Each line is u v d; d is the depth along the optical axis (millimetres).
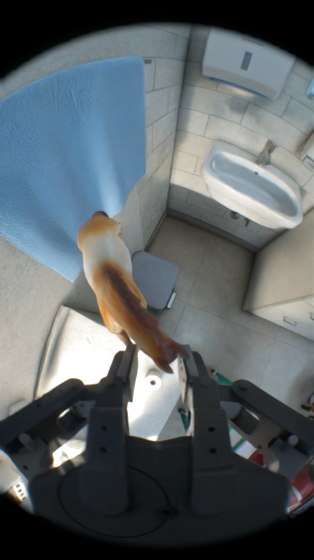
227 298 1310
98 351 463
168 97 354
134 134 275
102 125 171
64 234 257
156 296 854
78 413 59
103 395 60
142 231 1001
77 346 461
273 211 505
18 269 243
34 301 323
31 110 58
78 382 65
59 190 190
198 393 64
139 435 405
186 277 1325
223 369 1183
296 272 746
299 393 1136
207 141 644
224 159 610
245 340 1243
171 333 1226
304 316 784
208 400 60
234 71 158
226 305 1297
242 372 1182
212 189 594
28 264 268
